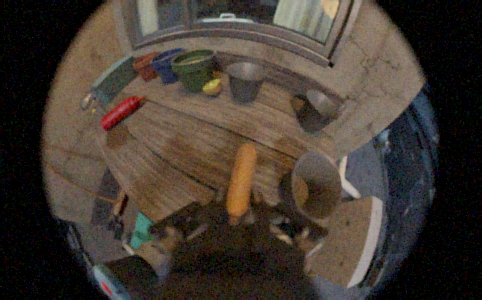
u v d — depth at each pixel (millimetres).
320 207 149
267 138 262
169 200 185
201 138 249
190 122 267
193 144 241
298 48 226
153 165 211
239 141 253
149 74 331
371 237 239
